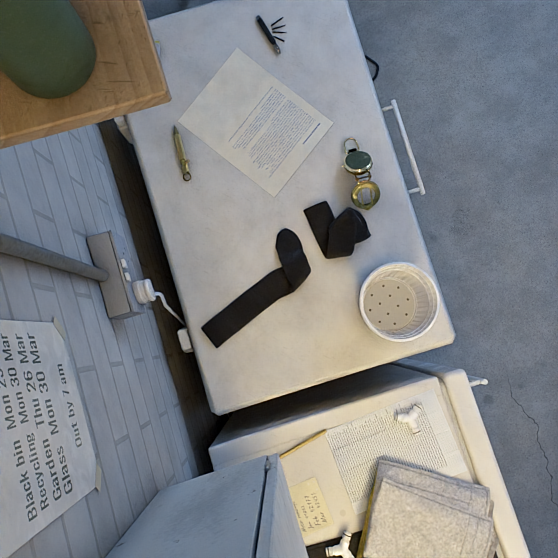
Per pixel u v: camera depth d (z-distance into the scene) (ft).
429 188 7.255
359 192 4.447
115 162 4.973
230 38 4.562
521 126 7.321
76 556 2.164
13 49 1.505
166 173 4.467
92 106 1.803
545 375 7.040
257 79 4.530
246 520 2.241
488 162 7.281
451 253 7.179
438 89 7.370
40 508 1.986
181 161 4.457
